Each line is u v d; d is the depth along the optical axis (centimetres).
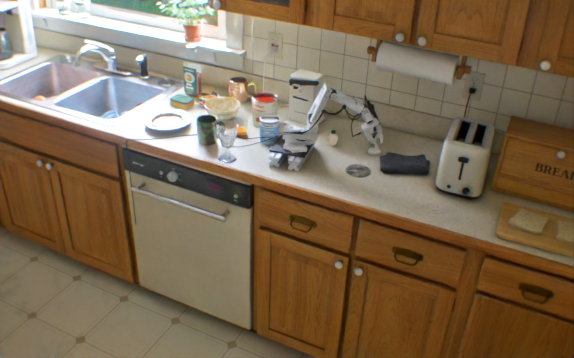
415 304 204.6
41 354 245.6
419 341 212.0
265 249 224.2
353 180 207.2
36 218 285.0
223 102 249.6
